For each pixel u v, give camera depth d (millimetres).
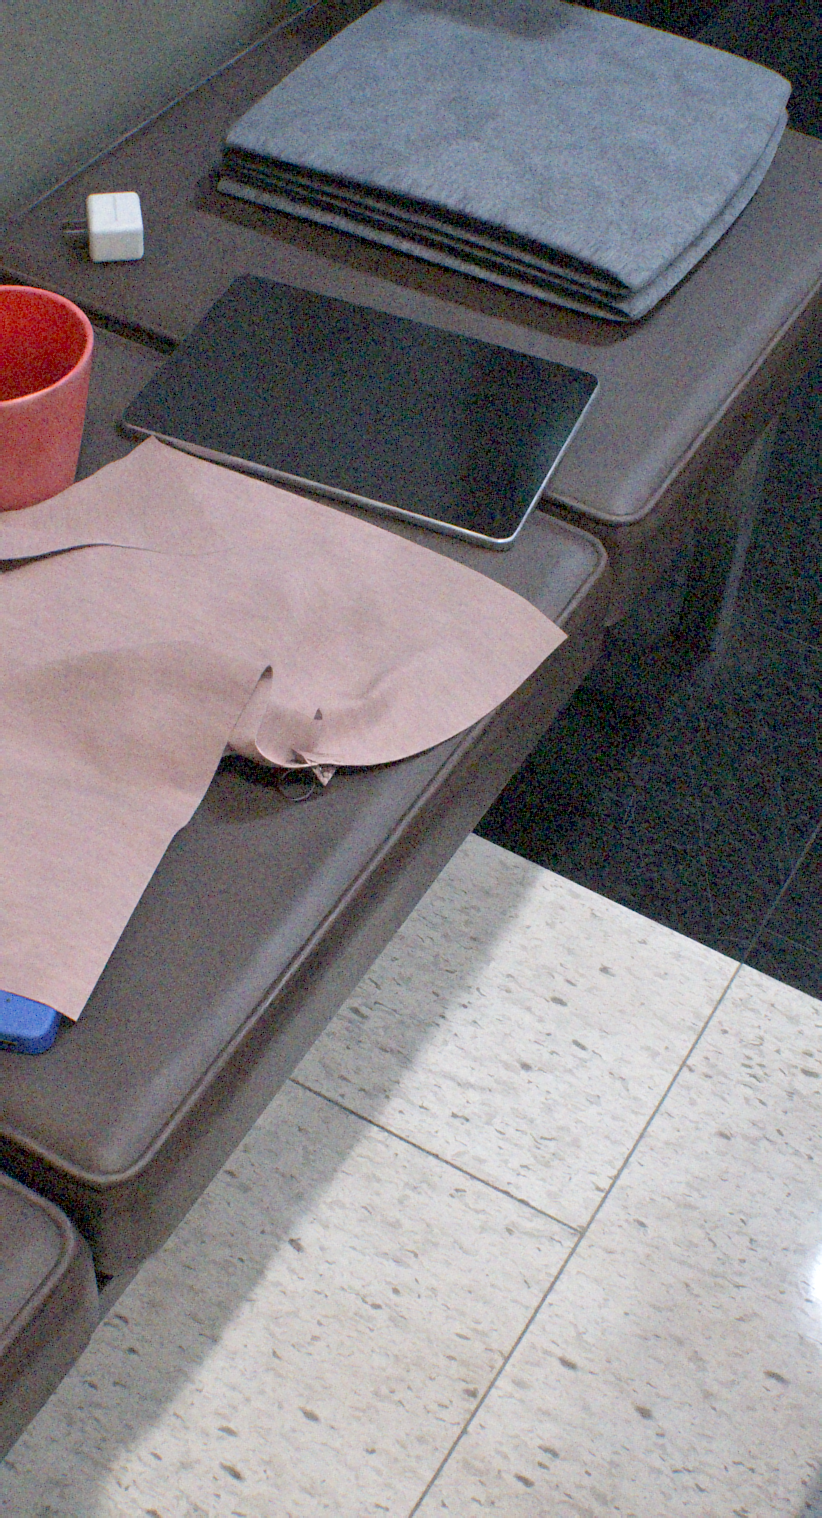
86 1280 819
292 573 1044
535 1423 1229
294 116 1308
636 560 1152
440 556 1090
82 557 1034
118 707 967
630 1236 1324
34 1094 849
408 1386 1241
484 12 1425
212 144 1364
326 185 1281
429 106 1322
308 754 971
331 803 969
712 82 1376
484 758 1027
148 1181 842
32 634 997
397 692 1006
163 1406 1219
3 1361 777
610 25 1421
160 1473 1189
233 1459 1199
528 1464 1210
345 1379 1241
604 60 1384
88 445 1136
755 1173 1362
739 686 1677
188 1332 1255
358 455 1132
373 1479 1196
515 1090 1396
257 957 907
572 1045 1425
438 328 1218
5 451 1034
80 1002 866
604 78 1365
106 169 1334
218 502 1108
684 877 1535
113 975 893
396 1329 1267
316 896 934
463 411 1165
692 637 1695
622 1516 1190
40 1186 845
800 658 1704
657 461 1164
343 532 1098
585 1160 1362
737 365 1235
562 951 1480
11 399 1118
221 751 958
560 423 1164
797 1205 1346
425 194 1246
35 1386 808
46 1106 846
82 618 1006
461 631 1050
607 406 1191
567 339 1234
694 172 1292
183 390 1162
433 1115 1378
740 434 1245
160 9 1402
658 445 1172
